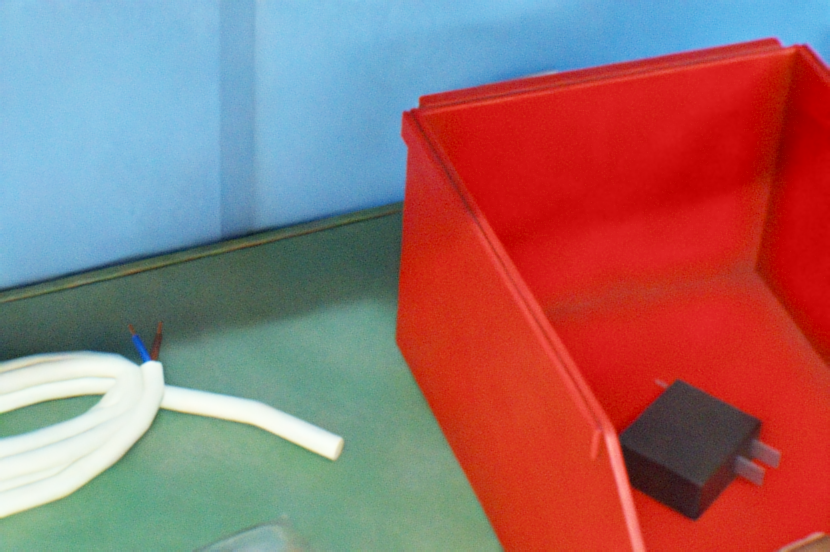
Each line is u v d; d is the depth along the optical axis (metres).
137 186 0.587
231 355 0.562
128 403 0.535
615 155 0.545
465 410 0.517
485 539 0.509
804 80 0.539
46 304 0.579
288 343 0.566
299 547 0.508
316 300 0.579
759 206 0.570
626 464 0.514
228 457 0.532
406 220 0.538
